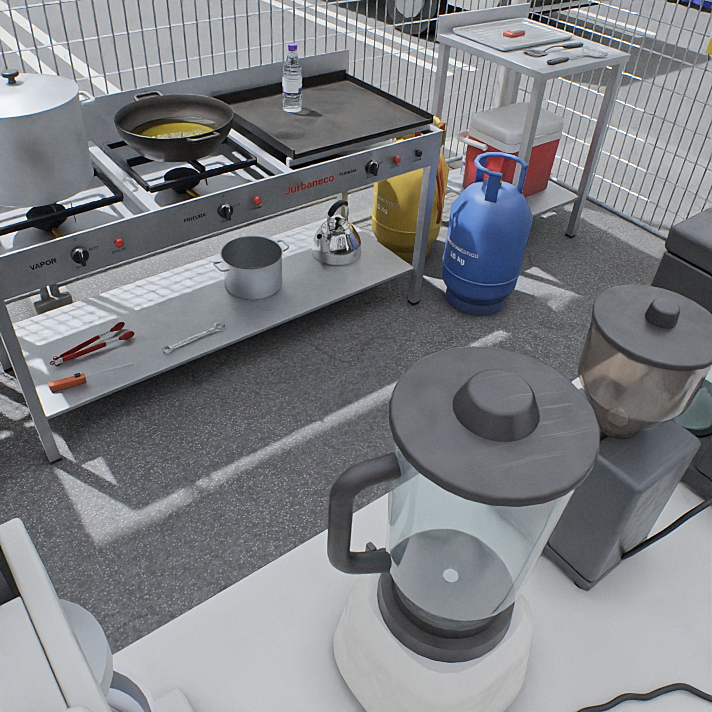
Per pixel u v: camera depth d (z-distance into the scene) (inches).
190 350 85.65
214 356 95.36
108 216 76.29
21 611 12.01
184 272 98.89
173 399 88.49
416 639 22.31
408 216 108.68
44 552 70.20
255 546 72.15
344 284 98.27
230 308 92.71
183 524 73.83
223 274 98.91
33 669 11.22
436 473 16.37
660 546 32.60
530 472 16.42
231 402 88.56
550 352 99.31
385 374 94.05
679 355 23.02
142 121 79.30
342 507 18.21
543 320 105.24
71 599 66.32
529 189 118.02
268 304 93.78
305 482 79.07
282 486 78.47
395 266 102.51
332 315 103.80
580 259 119.62
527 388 17.54
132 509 74.99
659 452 26.80
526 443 17.04
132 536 72.32
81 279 99.23
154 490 77.15
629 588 30.78
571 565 30.32
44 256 64.10
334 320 102.87
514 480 16.23
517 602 24.33
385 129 84.67
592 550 28.72
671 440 27.33
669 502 34.70
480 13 108.92
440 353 19.79
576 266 117.77
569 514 29.10
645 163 153.41
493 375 17.86
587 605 30.06
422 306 106.60
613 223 130.47
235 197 74.11
